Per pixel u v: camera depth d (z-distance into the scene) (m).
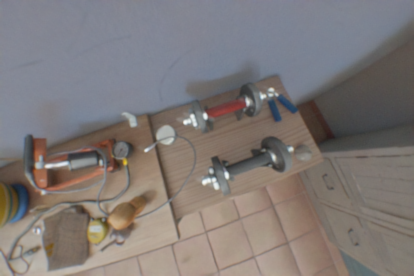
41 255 0.303
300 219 1.049
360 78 0.817
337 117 1.065
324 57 0.449
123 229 0.299
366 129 0.879
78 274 0.953
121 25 0.162
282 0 0.201
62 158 0.342
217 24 0.208
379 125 0.795
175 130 0.404
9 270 0.287
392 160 0.474
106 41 0.173
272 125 0.415
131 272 0.965
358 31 0.352
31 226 0.321
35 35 0.132
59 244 0.299
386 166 0.504
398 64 0.617
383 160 0.506
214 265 0.976
